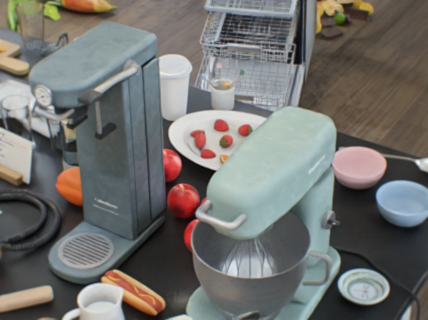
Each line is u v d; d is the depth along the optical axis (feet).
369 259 6.526
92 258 6.437
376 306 6.185
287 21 14.927
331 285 6.349
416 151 12.994
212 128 7.862
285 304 5.798
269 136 5.735
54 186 7.267
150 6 16.659
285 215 6.012
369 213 6.972
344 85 14.430
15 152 7.257
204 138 7.585
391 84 14.444
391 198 6.999
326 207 6.151
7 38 9.217
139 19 16.257
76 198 6.966
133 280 6.250
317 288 6.161
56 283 6.384
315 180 5.811
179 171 7.240
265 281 5.528
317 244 6.235
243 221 5.282
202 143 7.570
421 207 6.932
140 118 6.205
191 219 6.929
